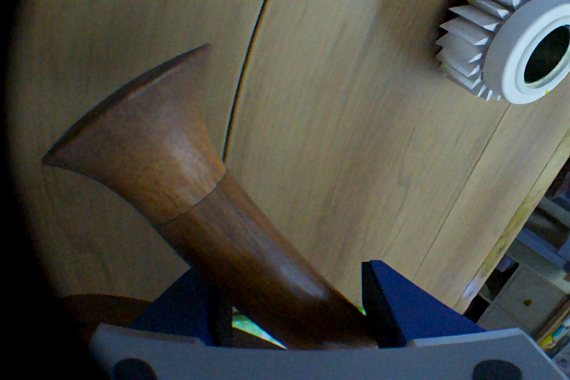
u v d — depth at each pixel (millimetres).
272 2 157
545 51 268
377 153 265
